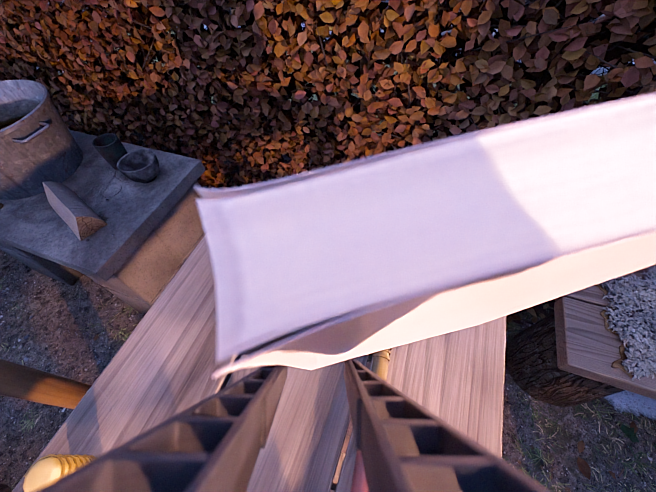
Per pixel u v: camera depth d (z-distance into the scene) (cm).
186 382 28.5
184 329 31.5
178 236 110.0
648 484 89.8
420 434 5.5
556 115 5.3
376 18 72.5
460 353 28.9
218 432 5.5
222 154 130.3
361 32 74.4
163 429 5.2
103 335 124.7
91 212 88.3
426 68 75.5
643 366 64.8
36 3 104.9
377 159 5.1
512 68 70.4
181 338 31.0
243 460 5.4
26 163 91.0
